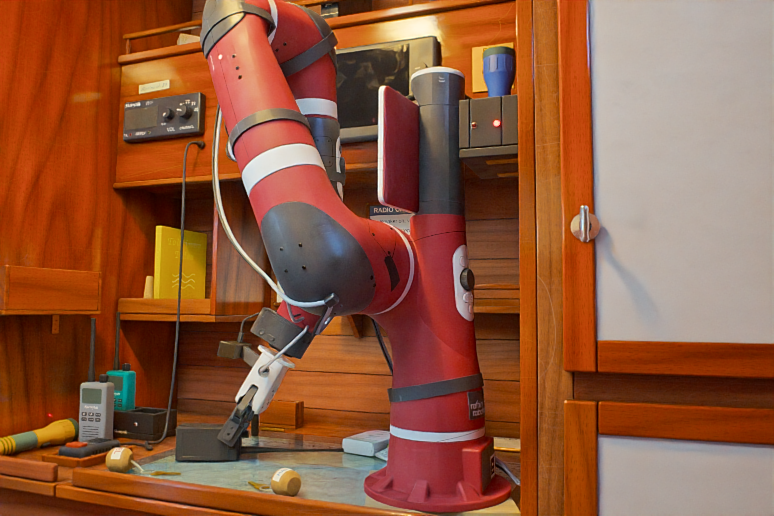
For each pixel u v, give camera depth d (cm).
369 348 146.6
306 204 75.6
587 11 72.3
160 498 87.1
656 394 68.4
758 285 64.4
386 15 122.3
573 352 69.8
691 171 67.5
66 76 132.1
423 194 89.3
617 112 70.7
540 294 73.6
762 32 66.0
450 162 89.3
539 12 76.3
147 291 146.4
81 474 92.4
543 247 73.9
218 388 160.1
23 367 121.0
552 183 74.1
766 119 65.3
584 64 71.9
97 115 140.2
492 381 136.0
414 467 83.4
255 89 80.5
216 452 109.1
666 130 68.7
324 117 99.3
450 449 83.0
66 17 132.1
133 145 143.8
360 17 124.2
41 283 115.1
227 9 84.9
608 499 67.8
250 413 109.8
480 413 86.2
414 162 89.3
